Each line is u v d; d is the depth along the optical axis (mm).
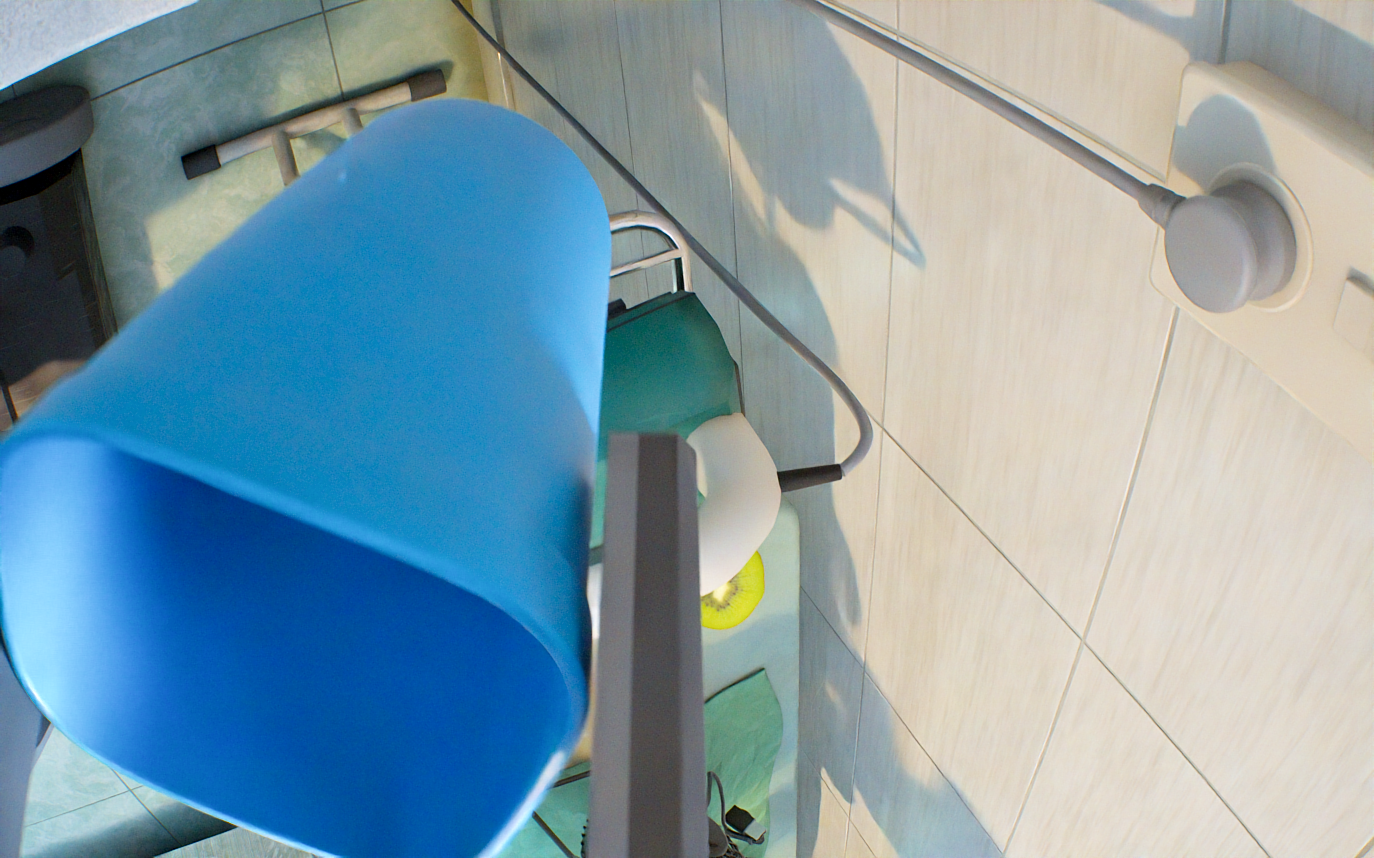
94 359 88
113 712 115
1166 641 436
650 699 84
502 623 139
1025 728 588
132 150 1080
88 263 974
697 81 690
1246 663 386
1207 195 287
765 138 630
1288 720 368
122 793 1692
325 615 140
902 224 525
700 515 463
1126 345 399
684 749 80
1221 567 386
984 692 623
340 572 146
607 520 99
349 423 88
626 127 856
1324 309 260
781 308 705
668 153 790
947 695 674
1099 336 413
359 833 122
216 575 135
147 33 1001
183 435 77
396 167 126
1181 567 411
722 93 661
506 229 125
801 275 657
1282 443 333
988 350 495
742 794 842
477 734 128
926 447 588
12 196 866
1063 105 378
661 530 98
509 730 120
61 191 899
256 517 144
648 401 482
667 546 96
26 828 1623
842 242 591
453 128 140
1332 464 312
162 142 1094
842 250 595
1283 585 353
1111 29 335
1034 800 605
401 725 133
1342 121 250
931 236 504
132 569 123
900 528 656
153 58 1024
